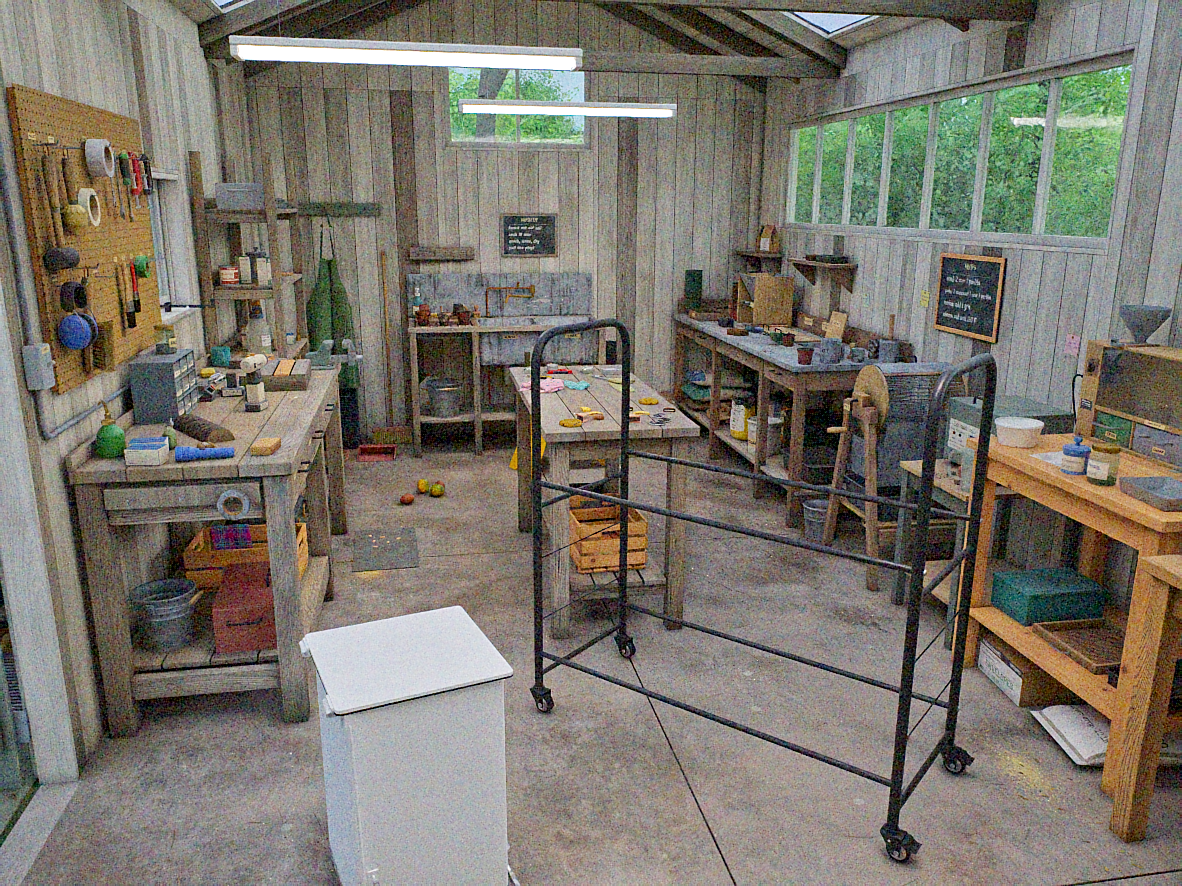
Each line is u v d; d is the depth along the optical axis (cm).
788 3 351.5
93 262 295.5
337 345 634.9
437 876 213.7
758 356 508.9
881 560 225.6
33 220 251.4
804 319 595.6
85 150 288.8
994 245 402.6
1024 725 302.5
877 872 235.5
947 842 246.8
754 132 662.0
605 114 527.3
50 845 243.9
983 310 410.7
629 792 266.7
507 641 358.0
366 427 664.6
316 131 609.0
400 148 621.1
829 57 529.8
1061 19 356.0
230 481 279.9
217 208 442.2
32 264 255.2
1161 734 239.9
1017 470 304.0
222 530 370.7
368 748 198.2
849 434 424.7
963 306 425.6
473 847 216.2
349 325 634.0
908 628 224.0
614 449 345.8
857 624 374.3
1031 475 291.2
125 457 273.6
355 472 581.1
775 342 540.6
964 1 363.6
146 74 373.2
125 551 321.7
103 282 303.9
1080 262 351.0
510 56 336.8
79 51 299.0
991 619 324.1
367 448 623.7
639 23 626.9
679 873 234.6
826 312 572.2
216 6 451.9
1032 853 242.9
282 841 245.7
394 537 467.5
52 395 264.7
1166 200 309.9
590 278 663.1
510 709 310.0
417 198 631.2
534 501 290.1
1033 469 289.9
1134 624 253.6
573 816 256.1
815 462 528.3
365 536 468.7
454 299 649.2
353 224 627.9
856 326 533.5
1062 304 361.8
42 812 257.1
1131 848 245.1
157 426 322.0
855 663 342.5
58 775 269.5
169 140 403.6
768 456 547.1
